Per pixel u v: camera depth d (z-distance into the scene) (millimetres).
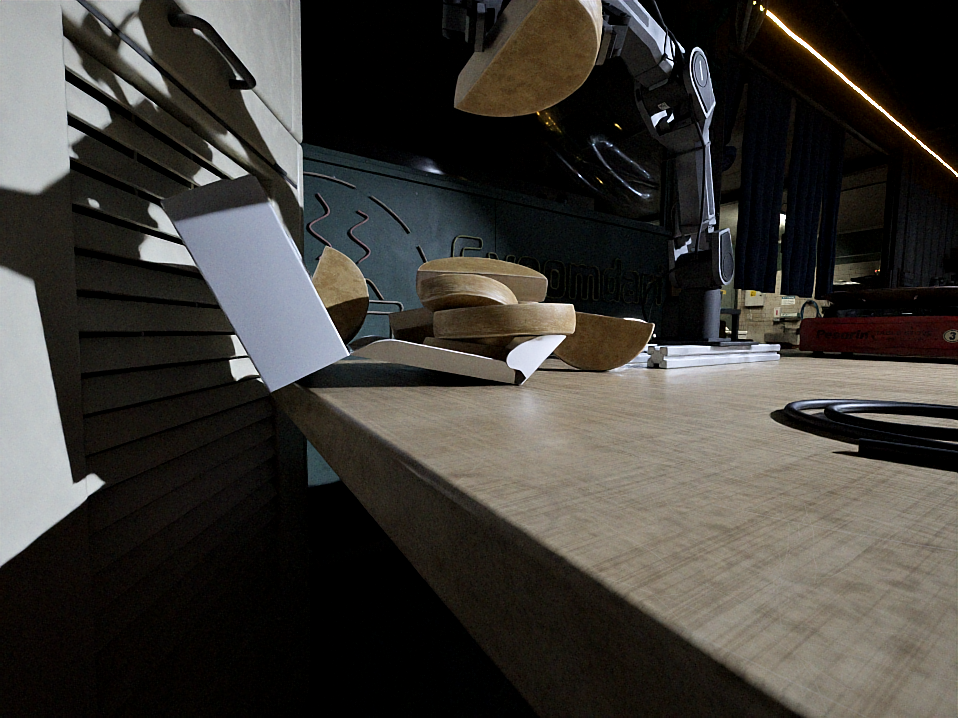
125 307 385
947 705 54
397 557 1445
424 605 1219
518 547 99
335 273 495
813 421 213
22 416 285
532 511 111
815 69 2838
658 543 95
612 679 76
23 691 287
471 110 347
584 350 514
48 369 302
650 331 491
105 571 367
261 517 647
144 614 413
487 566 111
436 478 139
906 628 68
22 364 284
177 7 433
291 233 727
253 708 610
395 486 168
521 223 1654
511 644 103
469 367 357
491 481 133
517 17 261
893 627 69
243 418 589
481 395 312
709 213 668
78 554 327
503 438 187
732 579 82
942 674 59
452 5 304
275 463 687
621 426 214
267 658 653
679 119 670
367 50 2630
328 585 1308
